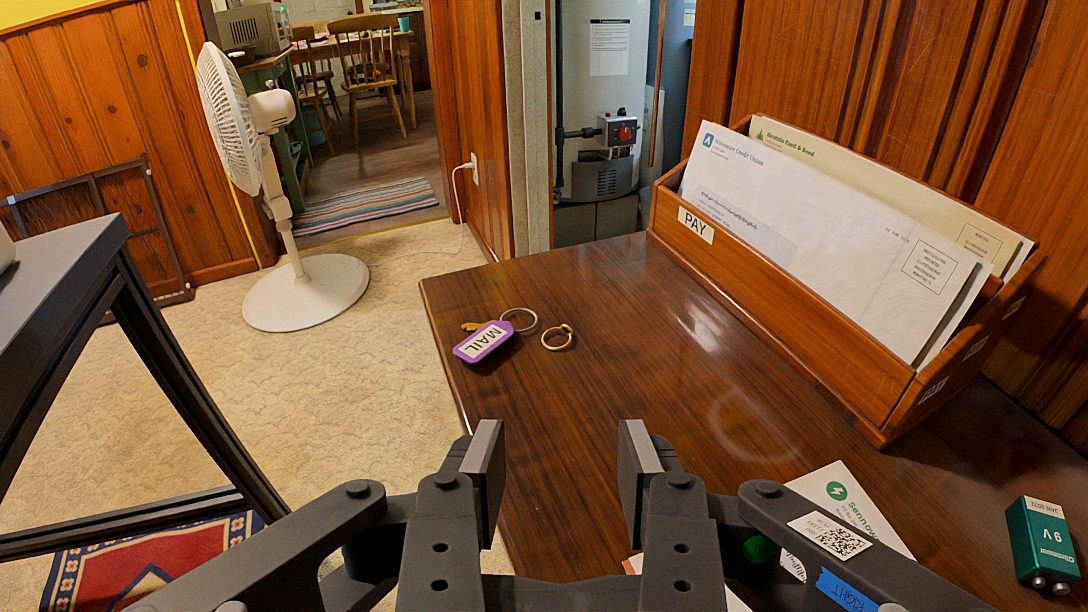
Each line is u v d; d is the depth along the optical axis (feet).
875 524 0.592
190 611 0.173
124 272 1.625
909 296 0.740
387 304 5.427
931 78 0.871
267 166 4.619
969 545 0.593
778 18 1.227
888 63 0.968
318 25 11.905
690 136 1.792
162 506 2.438
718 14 1.440
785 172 0.991
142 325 1.752
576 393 0.915
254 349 4.768
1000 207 0.804
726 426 0.837
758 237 1.067
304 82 9.031
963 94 0.816
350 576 0.297
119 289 1.568
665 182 1.302
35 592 2.381
